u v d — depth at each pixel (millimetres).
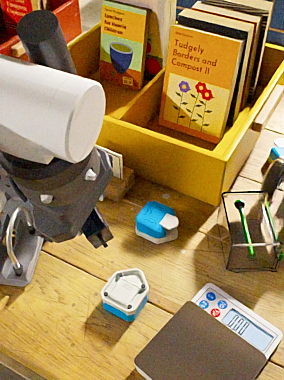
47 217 515
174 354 602
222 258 737
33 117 332
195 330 626
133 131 795
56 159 400
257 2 886
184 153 768
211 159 747
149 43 1009
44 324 657
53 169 400
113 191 806
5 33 1243
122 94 1039
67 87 332
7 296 689
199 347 609
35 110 330
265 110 842
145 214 757
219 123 886
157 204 772
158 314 668
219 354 602
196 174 787
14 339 641
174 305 678
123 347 633
